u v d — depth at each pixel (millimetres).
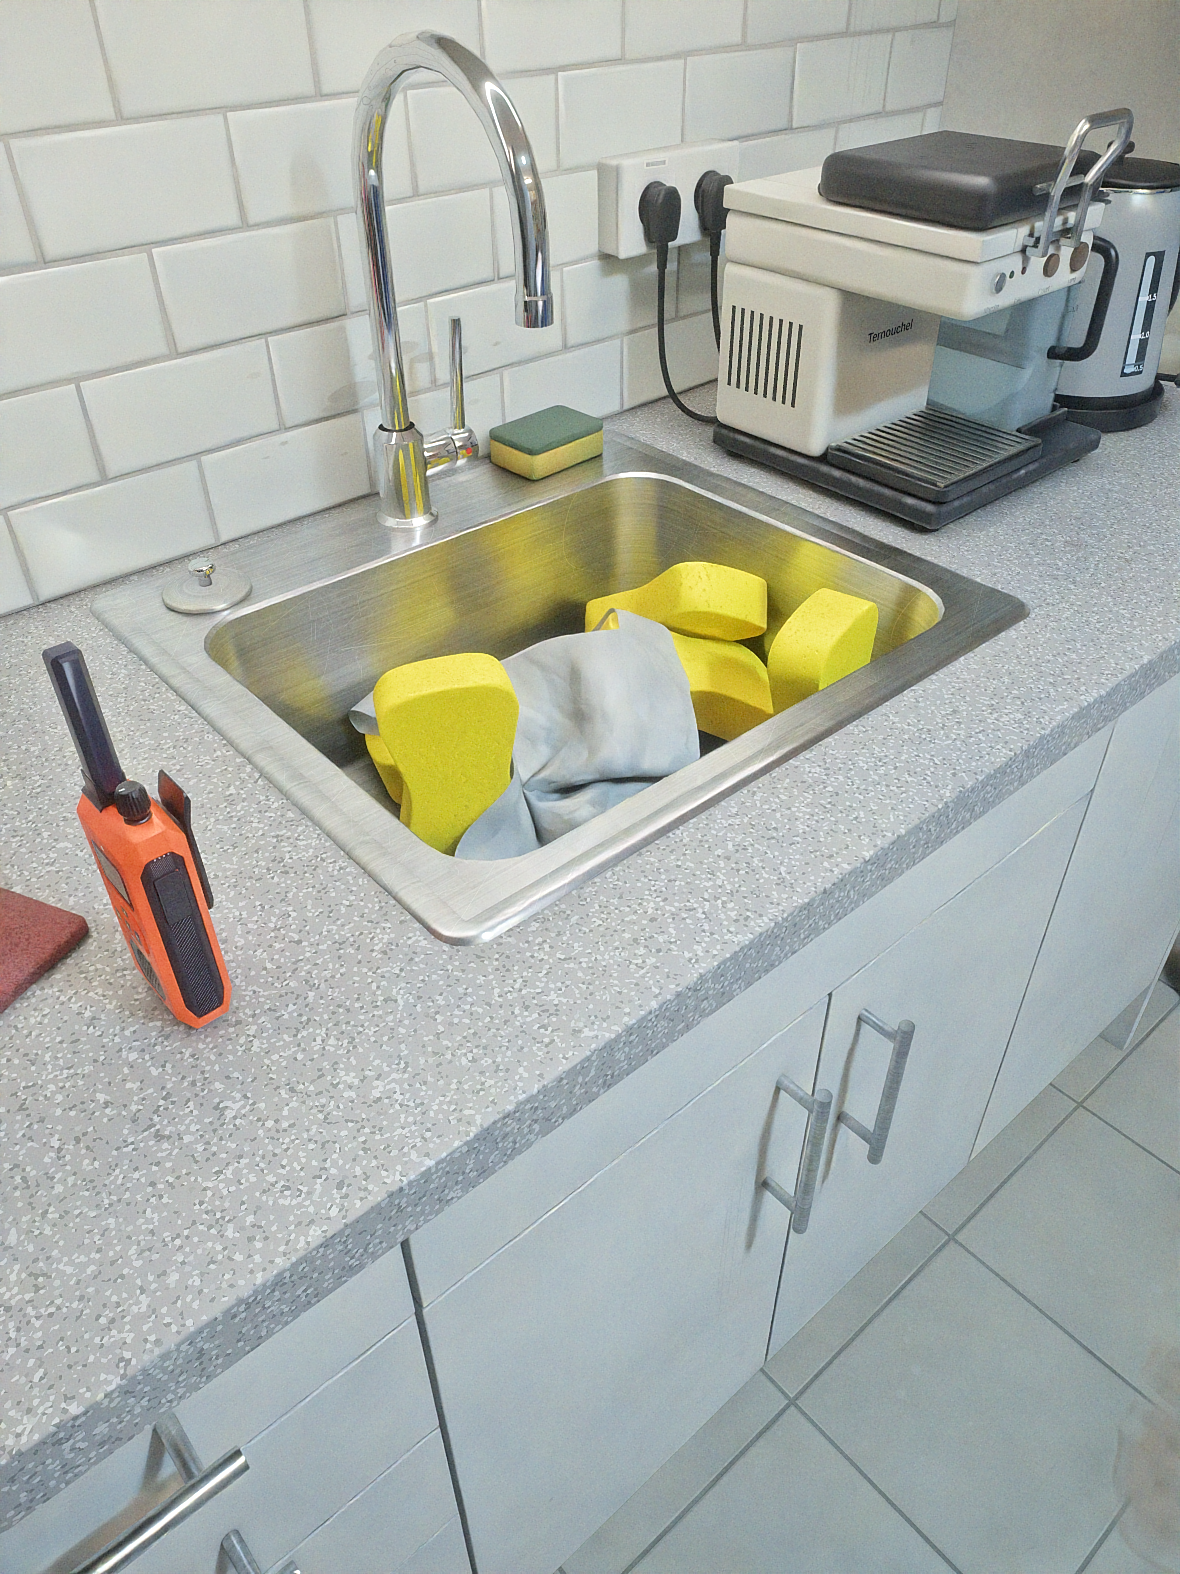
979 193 797
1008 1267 1395
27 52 710
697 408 1194
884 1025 851
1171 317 1908
